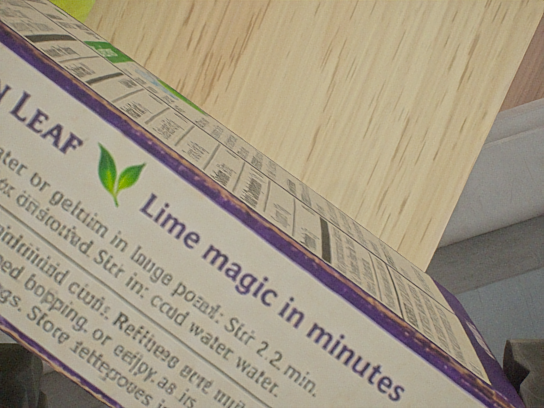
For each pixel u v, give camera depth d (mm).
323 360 157
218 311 156
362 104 418
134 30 413
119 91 168
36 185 155
